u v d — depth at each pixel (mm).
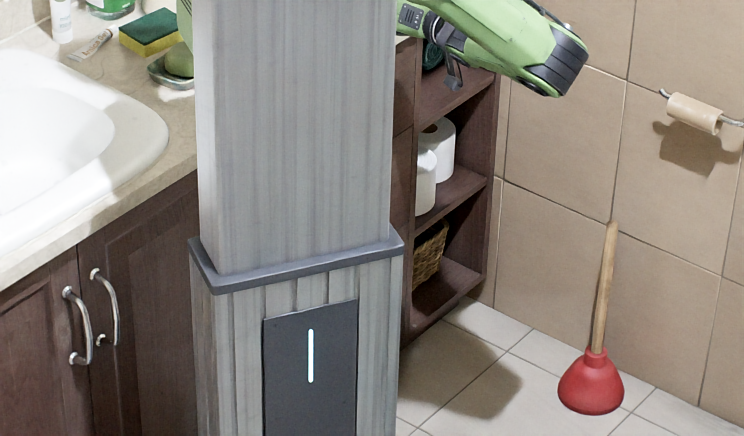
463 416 3470
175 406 2934
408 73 3144
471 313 3745
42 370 2618
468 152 3541
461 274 3664
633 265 3449
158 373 2860
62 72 2830
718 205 3251
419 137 3472
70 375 2670
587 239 3499
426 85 3363
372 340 2396
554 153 3457
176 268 2796
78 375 2687
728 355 3389
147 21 2952
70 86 2794
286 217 2248
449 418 3464
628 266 3459
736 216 3234
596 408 3466
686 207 3302
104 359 2726
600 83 3309
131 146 2654
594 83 3318
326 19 2114
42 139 2834
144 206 2670
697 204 3282
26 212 2504
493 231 3657
